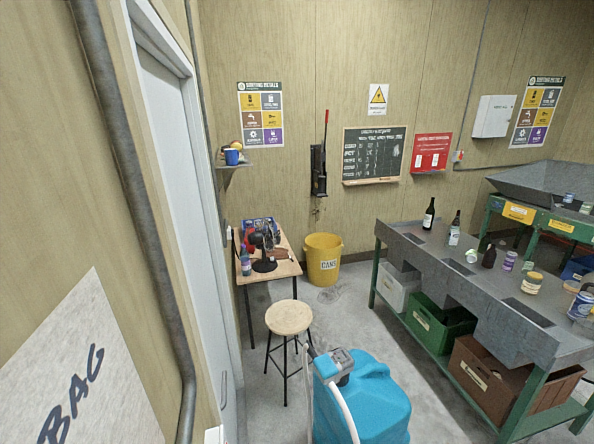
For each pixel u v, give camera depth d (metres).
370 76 2.584
